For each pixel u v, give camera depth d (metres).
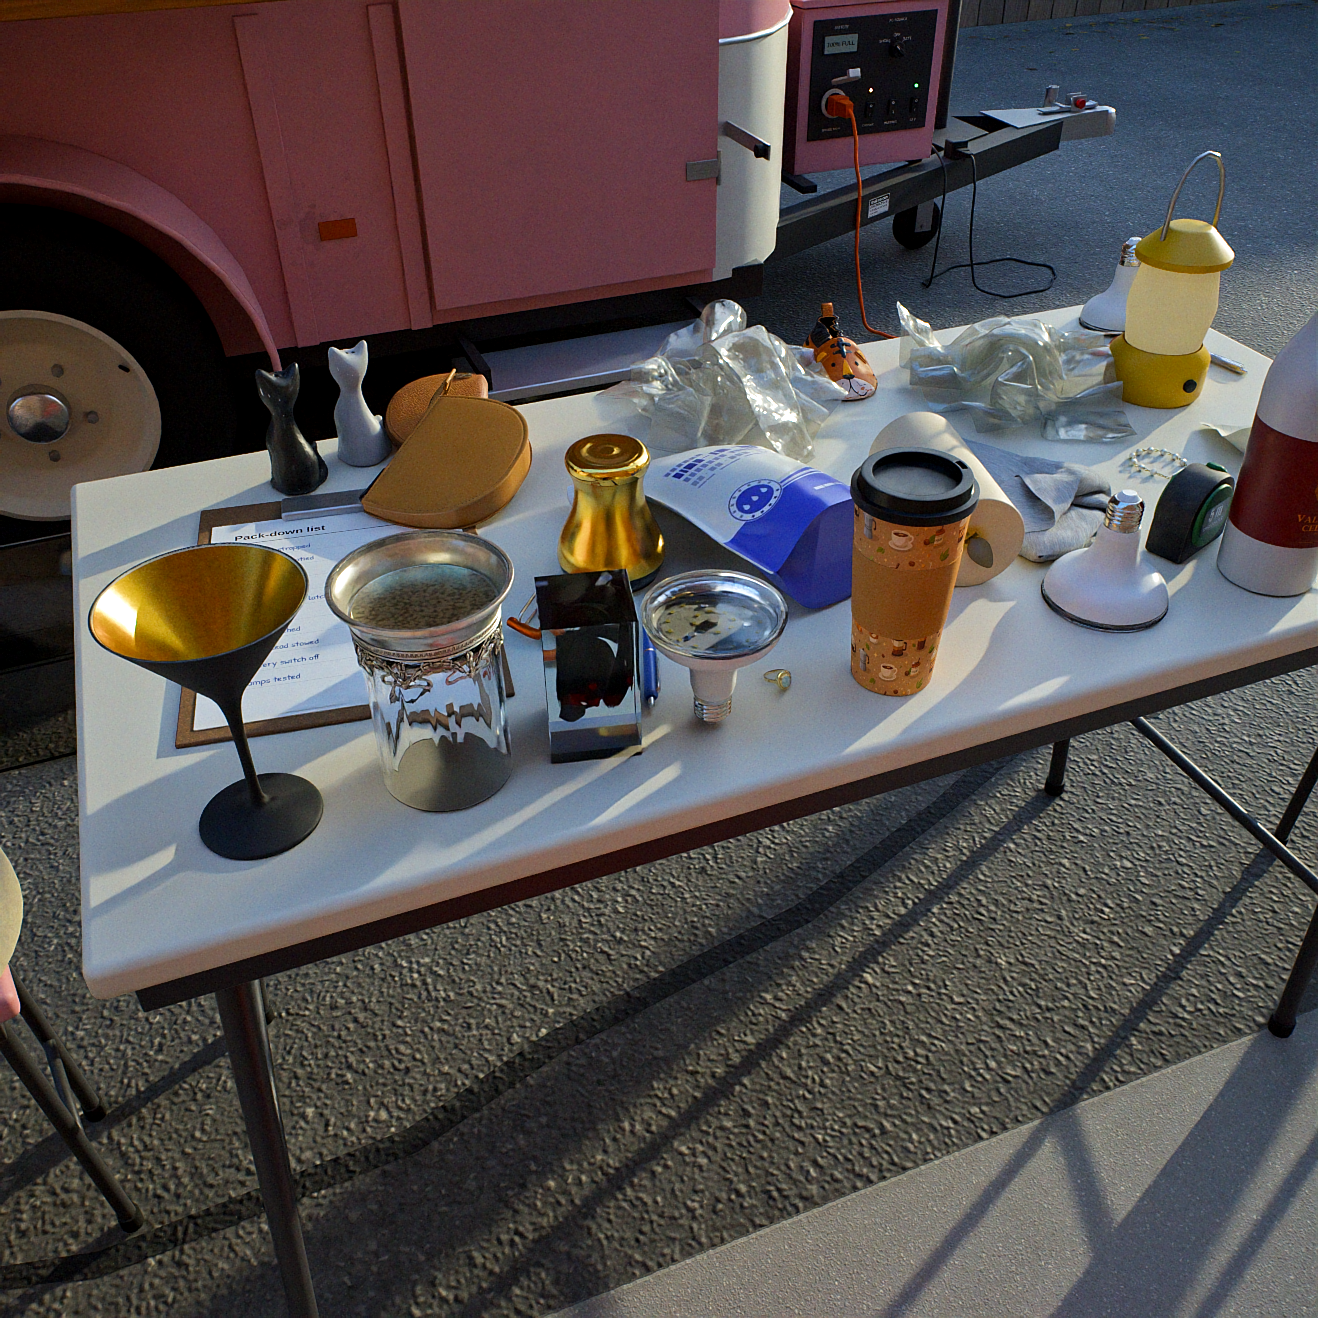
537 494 1.102
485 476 1.052
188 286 2.244
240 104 2.192
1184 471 0.988
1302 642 0.939
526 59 2.300
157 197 2.138
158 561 0.714
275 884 0.735
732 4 2.416
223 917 0.715
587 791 0.796
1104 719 0.921
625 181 2.499
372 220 2.387
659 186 2.532
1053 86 3.676
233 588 0.725
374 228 2.397
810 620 0.944
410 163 2.343
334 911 0.726
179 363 2.174
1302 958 1.424
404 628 0.716
